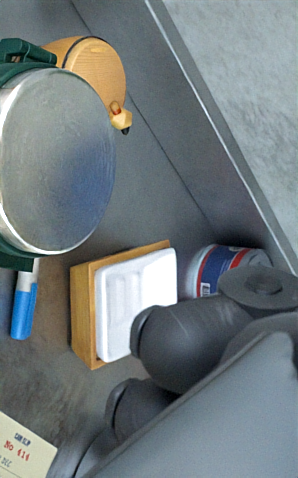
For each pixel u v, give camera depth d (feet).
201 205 3.008
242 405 0.280
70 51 2.067
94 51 2.098
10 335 2.310
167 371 0.432
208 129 2.599
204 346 0.430
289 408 0.277
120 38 2.413
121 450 0.284
